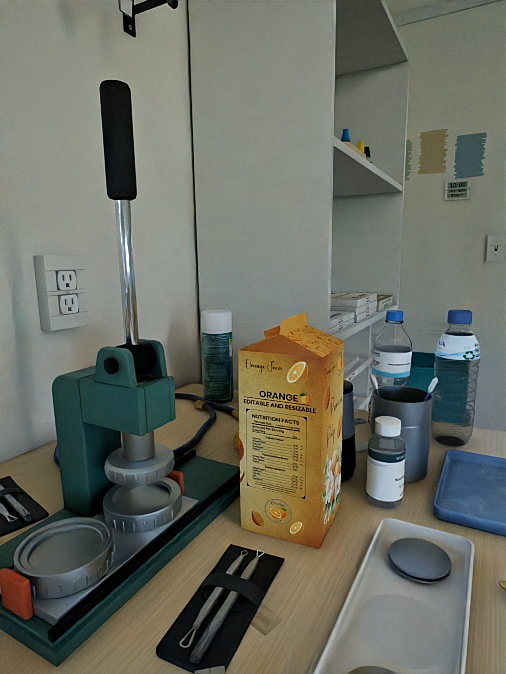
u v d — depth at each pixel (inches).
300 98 32.40
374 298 50.03
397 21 78.99
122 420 16.30
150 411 16.29
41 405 27.08
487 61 73.87
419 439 21.47
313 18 30.97
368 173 43.95
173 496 17.77
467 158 77.76
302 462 16.67
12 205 24.45
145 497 18.19
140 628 13.50
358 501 20.39
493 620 13.62
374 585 15.00
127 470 16.43
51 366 27.49
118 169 15.10
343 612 13.27
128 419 16.13
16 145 24.37
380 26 45.60
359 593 14.59
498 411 82.41
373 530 18.21
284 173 34.02
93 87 28.57
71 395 17.52
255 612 14.00
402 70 54.30
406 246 85.33
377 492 19.63
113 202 30.84
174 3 29.84
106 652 12.68
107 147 15.02
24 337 25.72
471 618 13.71
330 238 33.47
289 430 16.66
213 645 12.79
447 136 78.67
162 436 28.14
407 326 87.86
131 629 13.47
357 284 61.71
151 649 12.76
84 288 28.03
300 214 33.96
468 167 77.92
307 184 33.28
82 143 28.18
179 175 36.91
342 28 45.93
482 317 81.00
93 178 29.17
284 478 17.11
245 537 17.87
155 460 17.15
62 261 26.43
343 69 56.07
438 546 16.32
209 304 39.62
